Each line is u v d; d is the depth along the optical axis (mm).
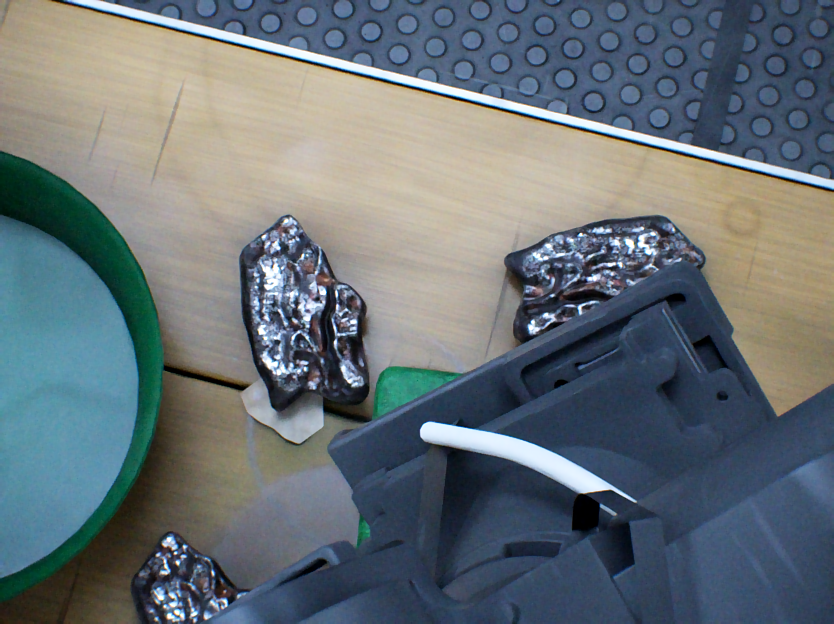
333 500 701
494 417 461
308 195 728
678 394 430
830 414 326
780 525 304
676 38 1692
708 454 427
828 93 1680
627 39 1692
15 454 701
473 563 388
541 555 389
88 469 700
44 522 696
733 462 335
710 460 344
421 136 733
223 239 724
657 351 427
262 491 702
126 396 706
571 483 388
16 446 702
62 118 735
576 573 317
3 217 722
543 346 446
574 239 704
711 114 1676
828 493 302
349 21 1697
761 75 1684
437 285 720
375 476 459
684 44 1691
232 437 707
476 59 1688
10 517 696
